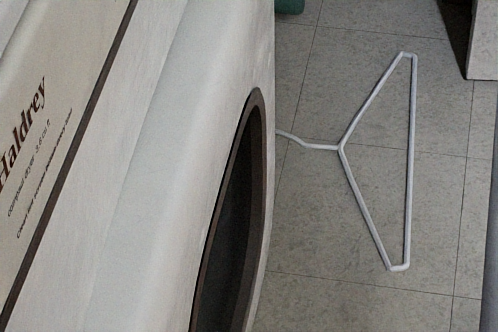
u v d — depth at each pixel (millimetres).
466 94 1664
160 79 770
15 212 511
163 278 679
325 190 1546
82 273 644
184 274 721
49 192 553
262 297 1431
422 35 1751
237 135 847
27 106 509
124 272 670
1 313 508
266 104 977
